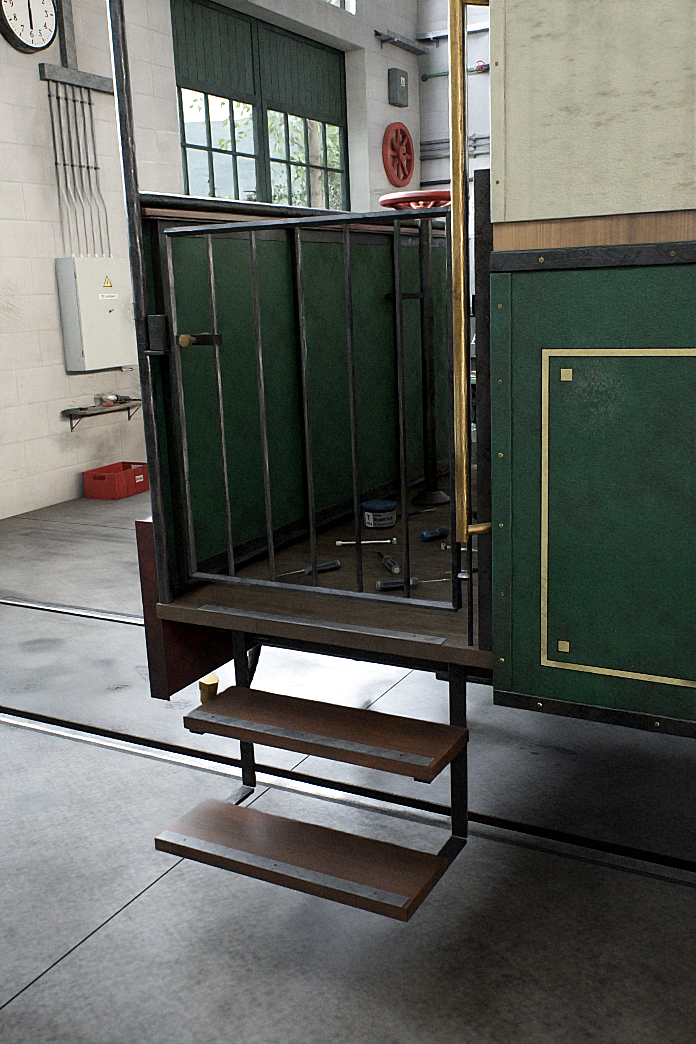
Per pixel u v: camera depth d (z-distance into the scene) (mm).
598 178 1726
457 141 1782
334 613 2342
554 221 1789
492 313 1862
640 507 1817
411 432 3665
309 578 2634
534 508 1914
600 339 1785
